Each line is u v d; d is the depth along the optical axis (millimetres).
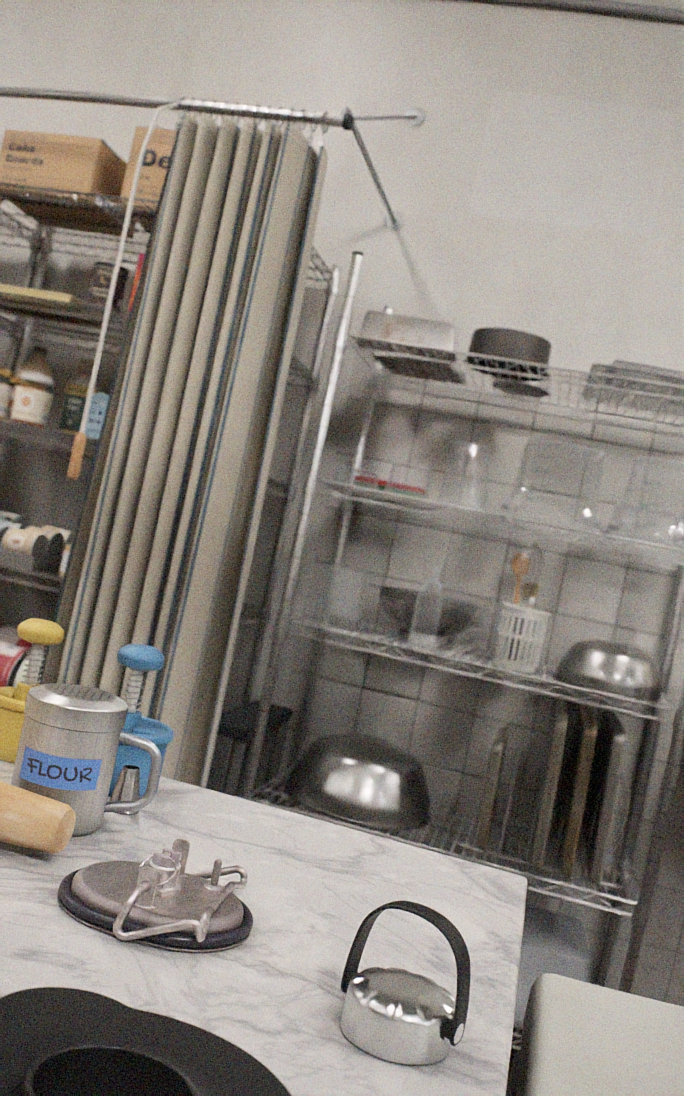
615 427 2513
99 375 2837
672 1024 641
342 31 2743
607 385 2264
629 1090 537
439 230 2646
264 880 668
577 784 2019
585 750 2018
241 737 2191
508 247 2602
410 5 2705
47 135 2396
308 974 537
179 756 2020
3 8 2998
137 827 723
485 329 2175
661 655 2453
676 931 2403
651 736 2392
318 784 2191
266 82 2783
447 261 2636
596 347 2536
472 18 2664
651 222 2525
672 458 2477
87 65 2914
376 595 2620
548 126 2599
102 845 670
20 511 2864
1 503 2880
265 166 1996
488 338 2163
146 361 2049
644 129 2544
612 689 2043
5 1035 353
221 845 722
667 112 2533
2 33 2991
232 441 1982
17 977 462
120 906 541
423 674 2581
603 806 2014
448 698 2561
